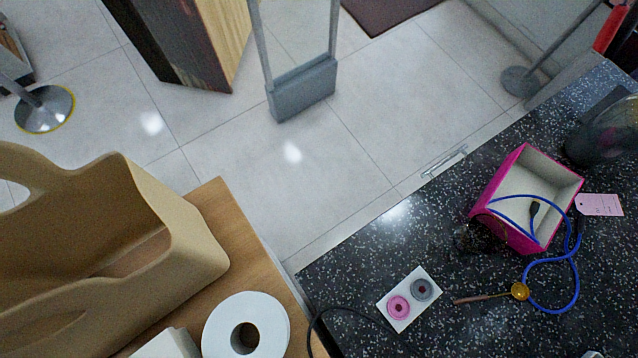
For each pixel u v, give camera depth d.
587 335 0.545
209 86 1.737
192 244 0.397
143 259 0.579
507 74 1.826
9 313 0.218
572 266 0.582
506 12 1.852
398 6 2.007
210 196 0.623
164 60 1.596
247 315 0.489
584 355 0.529
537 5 1.690
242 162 1.624
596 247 0.599
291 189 1.576
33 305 0.232
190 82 1.738
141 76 1.801
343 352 0.531
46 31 1.905
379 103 1.761
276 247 1.475
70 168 1.598
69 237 0.455
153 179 0.431
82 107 1.724
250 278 0.570
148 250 0.585
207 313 0.549
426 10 2.005
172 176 1.591
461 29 1.958
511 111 1.755
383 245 0.594
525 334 0.544
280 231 1.502
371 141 1.677
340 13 1.990
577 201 0.628
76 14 1.955
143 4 1.271
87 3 1.988
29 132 1.666
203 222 0.578
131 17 1.355
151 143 1.654
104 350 0.471
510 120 1.734
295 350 0.531
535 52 1.828
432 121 1.725
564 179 0.608
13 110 1.711
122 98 1.748
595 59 1.344
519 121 0.693
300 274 0.574
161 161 1.619
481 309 0.557
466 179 0.643
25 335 0.412
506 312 0.556
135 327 0.488
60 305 0.263
